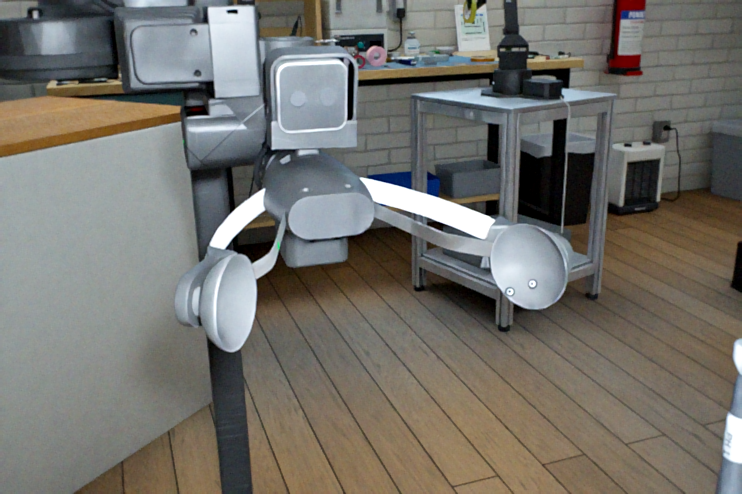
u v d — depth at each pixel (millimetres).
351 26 2935
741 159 3752
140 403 1777
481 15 3349
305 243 467
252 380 2118
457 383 2078
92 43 630
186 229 1824
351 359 2229
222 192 805
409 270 2949
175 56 481
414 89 3361
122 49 496
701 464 1698
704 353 2220
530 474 1676
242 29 487
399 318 2508
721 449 1752
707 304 2568
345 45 2947
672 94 3842
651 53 3726
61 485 1611
